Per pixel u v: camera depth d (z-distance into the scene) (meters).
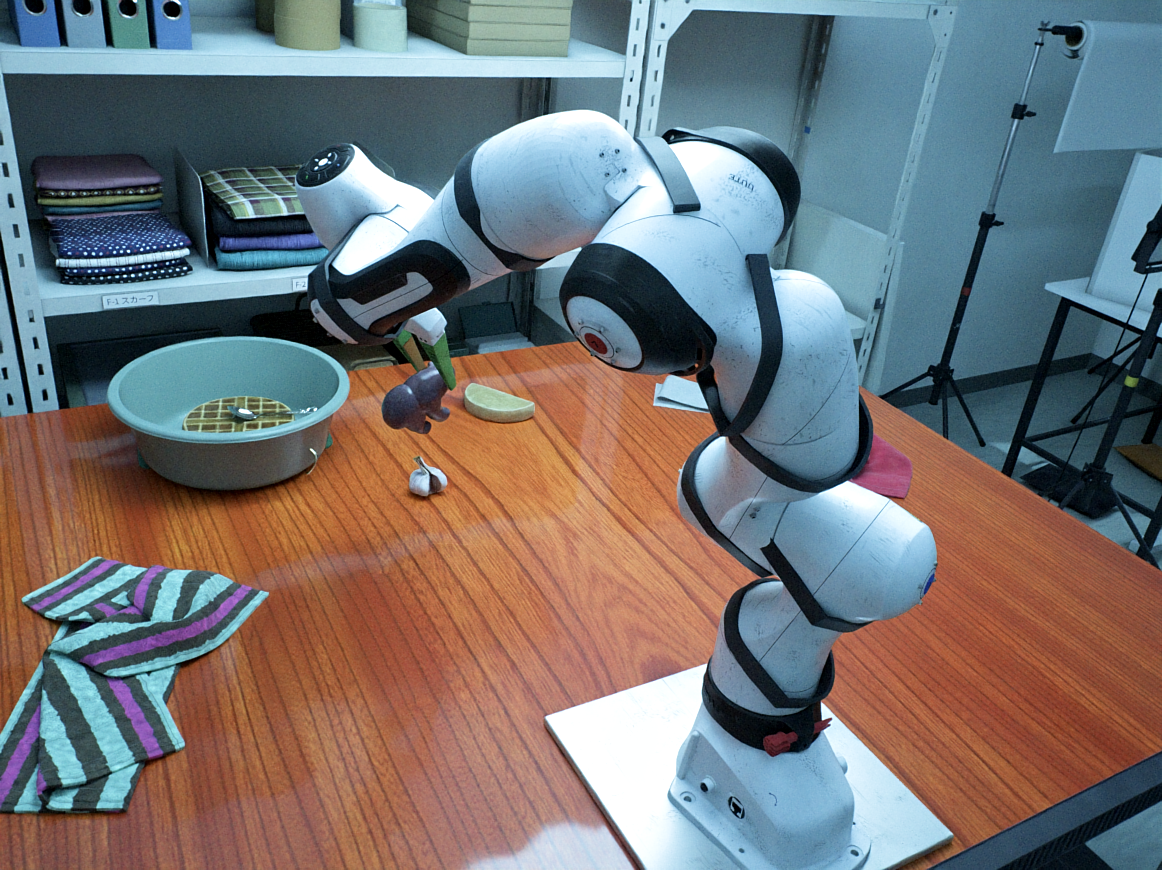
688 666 1.268
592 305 0.693
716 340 0.718
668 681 1.223
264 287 1.879
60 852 0.953
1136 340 3.953
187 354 1.670
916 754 1.171
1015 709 1.256
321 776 1.061
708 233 0.701
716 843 1.016
